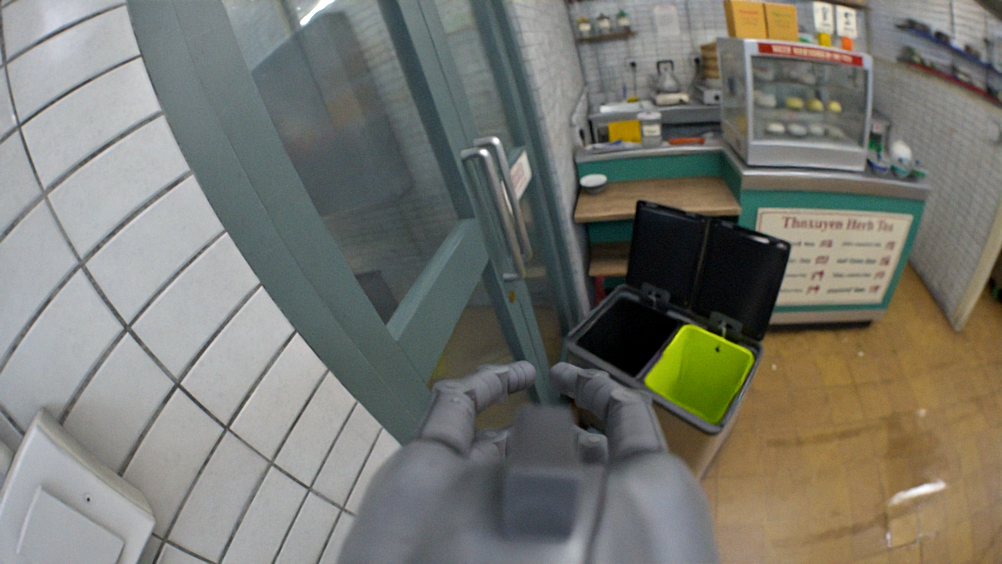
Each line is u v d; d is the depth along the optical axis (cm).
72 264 8.7
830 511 75.2
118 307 11.8
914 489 56.6
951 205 76.6
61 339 8.0
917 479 58.1
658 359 100.8
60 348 7.9
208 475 16.4
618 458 11.0
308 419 25.8
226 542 16.2
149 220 13.6
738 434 115.8
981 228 52.9
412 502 7.8
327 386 28.2
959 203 68.8
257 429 21.0
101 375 10.4
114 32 7.2
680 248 103.4
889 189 73.8
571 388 20.1
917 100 81.4
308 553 23.0
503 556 5.5
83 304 9.5
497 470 8.1
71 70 5.4
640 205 112.1
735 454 110.4
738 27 78.4
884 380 96.1
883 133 127.7
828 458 89.8
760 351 86.3
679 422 85.6
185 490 14.5
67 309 8.5
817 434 99.2
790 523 80.8
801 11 125.7
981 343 63.2
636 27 187.9
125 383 11.9
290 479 23.1
